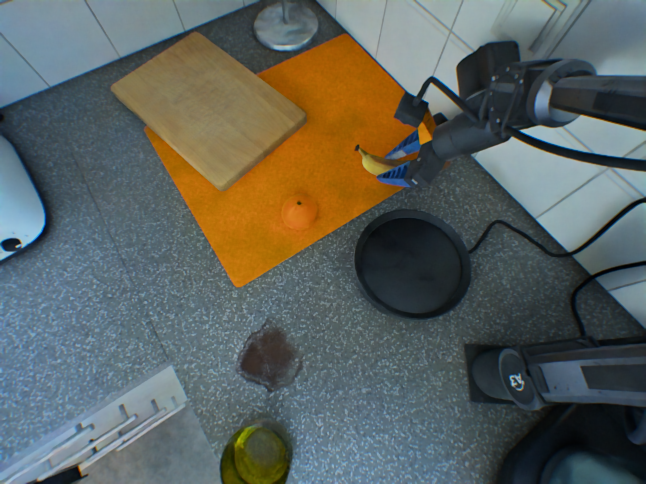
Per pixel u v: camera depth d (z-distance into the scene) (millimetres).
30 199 520
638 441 213
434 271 504
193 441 1227
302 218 507
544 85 285
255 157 571
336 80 666
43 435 437
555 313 496
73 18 594
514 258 528
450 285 496
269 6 734
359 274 497
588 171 438
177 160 594
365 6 631
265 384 460
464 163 595
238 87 629
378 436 437
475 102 401
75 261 526
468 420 444
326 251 533
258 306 500
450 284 496
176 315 495
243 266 521
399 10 567
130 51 690
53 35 597
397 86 660
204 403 451
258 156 574
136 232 545
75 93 656
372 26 644
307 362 471
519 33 408
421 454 429
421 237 524
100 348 477
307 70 676
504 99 330
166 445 1222
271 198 566
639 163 204
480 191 574
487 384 427
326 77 669
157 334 485
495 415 446
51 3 561
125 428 920
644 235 420
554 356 303
